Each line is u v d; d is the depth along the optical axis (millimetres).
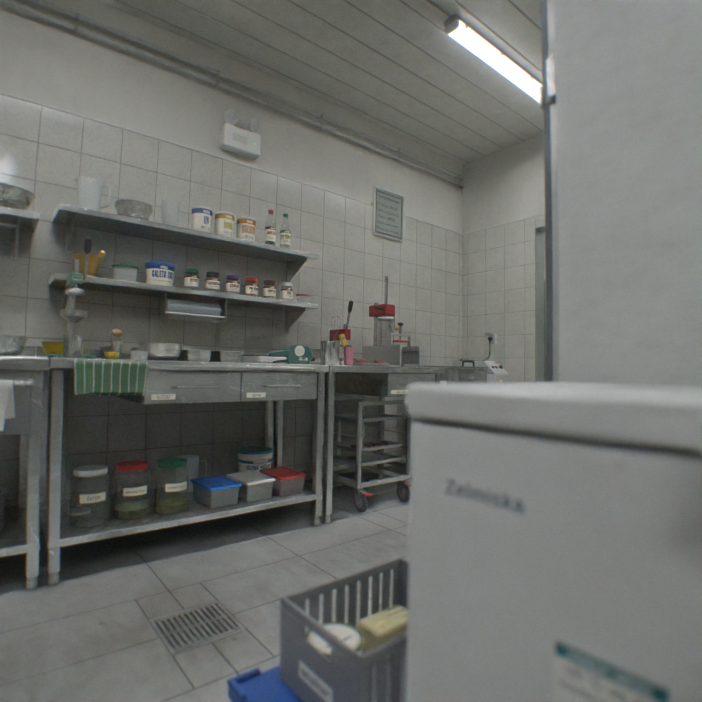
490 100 3373
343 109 3541
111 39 2434
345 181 3541
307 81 3199
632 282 1079
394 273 3857
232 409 2923
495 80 3129
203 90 2828
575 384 923
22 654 1308
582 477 551
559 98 1235
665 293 1023
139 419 2566
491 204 4213
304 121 3308
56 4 2309
